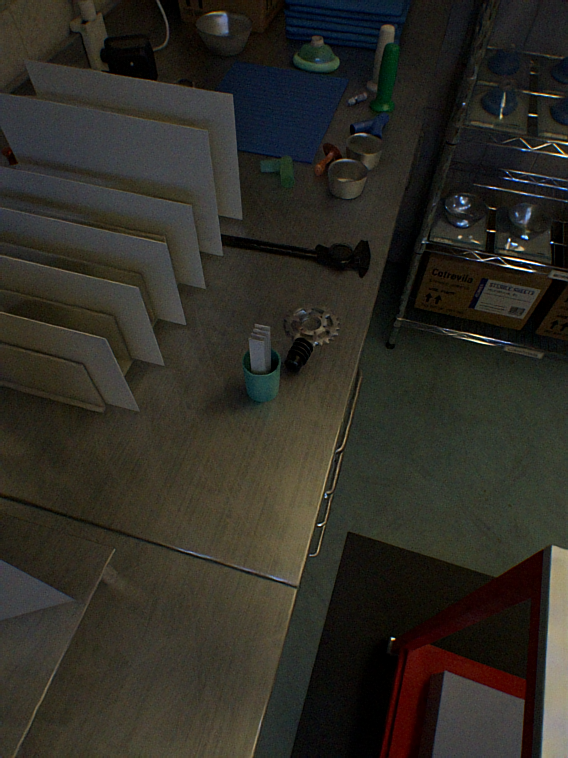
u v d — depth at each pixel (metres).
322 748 1.108
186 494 0.506
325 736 1.121
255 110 0.915
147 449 0.533
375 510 1.423
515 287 1.467
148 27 1.080
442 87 1.436
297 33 1.073
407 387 1.663
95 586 0.397
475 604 0.649
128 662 0.421
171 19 1.136
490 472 1.496
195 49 1.055
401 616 1.263
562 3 1.213
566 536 1.391
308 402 0.570
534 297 1.478
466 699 0.895
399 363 1.718
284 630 0.437
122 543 0.477
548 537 1.389
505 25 1.279
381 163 0.836
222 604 0.448
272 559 0.471
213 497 0.504
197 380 0.584
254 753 0.389
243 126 0.884
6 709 0.350
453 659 1.019
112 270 0.566
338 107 0.935
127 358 0.585
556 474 1.496
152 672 0.417
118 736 0.393
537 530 1.399
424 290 1.575
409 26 1.140
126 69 0.783
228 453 0.532
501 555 1.359
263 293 0.664
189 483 0.512
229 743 0.391
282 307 0.651
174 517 0.492
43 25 0.829
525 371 1.709
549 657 0.428
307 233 0.733
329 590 1.300
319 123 0.895
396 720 0.959
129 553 0.472
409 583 1.309
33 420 0.550
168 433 0.544
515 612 1.274
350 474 1.484
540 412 1.618
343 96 0.958
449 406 1.624
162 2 1.108
